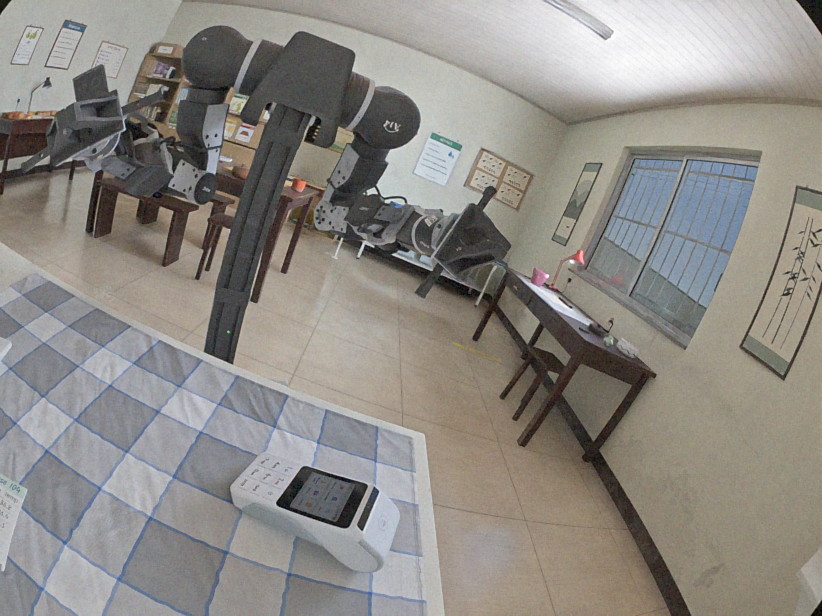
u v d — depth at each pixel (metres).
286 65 0.434
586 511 1.697
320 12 3.596
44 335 0.351
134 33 2.987
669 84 2.021
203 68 0.395
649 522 1.525
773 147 1.213
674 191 2.287
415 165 4.638
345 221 0.631
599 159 3.422
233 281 0.593
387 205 0.561
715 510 1.152
